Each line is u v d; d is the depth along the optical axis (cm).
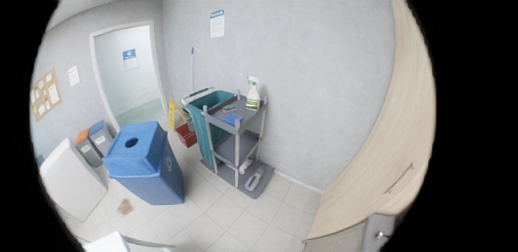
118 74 227.9
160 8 155.4
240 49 100.1
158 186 68.4
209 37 117.0
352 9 30.2
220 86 136.6
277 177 126.0
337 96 62.5
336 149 72.9
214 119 77.2
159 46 191.6
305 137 90.8
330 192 71.2
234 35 97.4
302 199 94.2
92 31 71.4
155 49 186.6
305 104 81.7
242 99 112.6
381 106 38.1
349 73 51.2
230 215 88.6
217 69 128.9
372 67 37.1
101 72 181.8
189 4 113.3
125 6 100.0
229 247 57.9
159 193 74.0
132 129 80.6
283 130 104.0
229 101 104.4
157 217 74.8
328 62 59.0
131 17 121.1
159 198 78.7
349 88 54.4
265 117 112.3
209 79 144.7
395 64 20.0
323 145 80.8
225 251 54.0
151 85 326.1
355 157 57.9
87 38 68.6
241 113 91.1
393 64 22.6
